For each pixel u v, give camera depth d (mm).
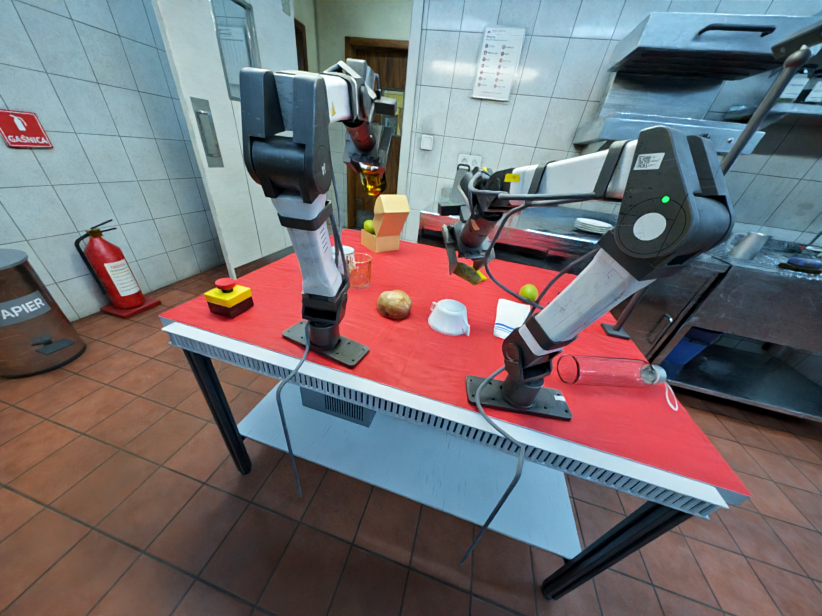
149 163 1774
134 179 1719
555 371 605
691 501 409
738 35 975
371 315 712
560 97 1512
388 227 1079
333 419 994
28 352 1212
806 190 1441
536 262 1366
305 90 294
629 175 269
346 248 935
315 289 493
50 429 1063
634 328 1379
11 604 691
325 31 2907
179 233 2054
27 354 1212
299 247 419
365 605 757
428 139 1771
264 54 1632
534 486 873
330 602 754
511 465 924
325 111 326
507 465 922
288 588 768
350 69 502
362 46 2884
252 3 1492
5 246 1308
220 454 1055
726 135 1097
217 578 769
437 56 1565
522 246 1346
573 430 472
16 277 1124
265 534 863
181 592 739
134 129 1663
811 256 1500
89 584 733
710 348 1829
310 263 442
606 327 785
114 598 717
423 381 530
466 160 1772
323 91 313
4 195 1273
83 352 1406
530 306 870
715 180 260
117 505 884
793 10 1182
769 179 1456
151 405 1198
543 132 1607
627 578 878
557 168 359
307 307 537
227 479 984
